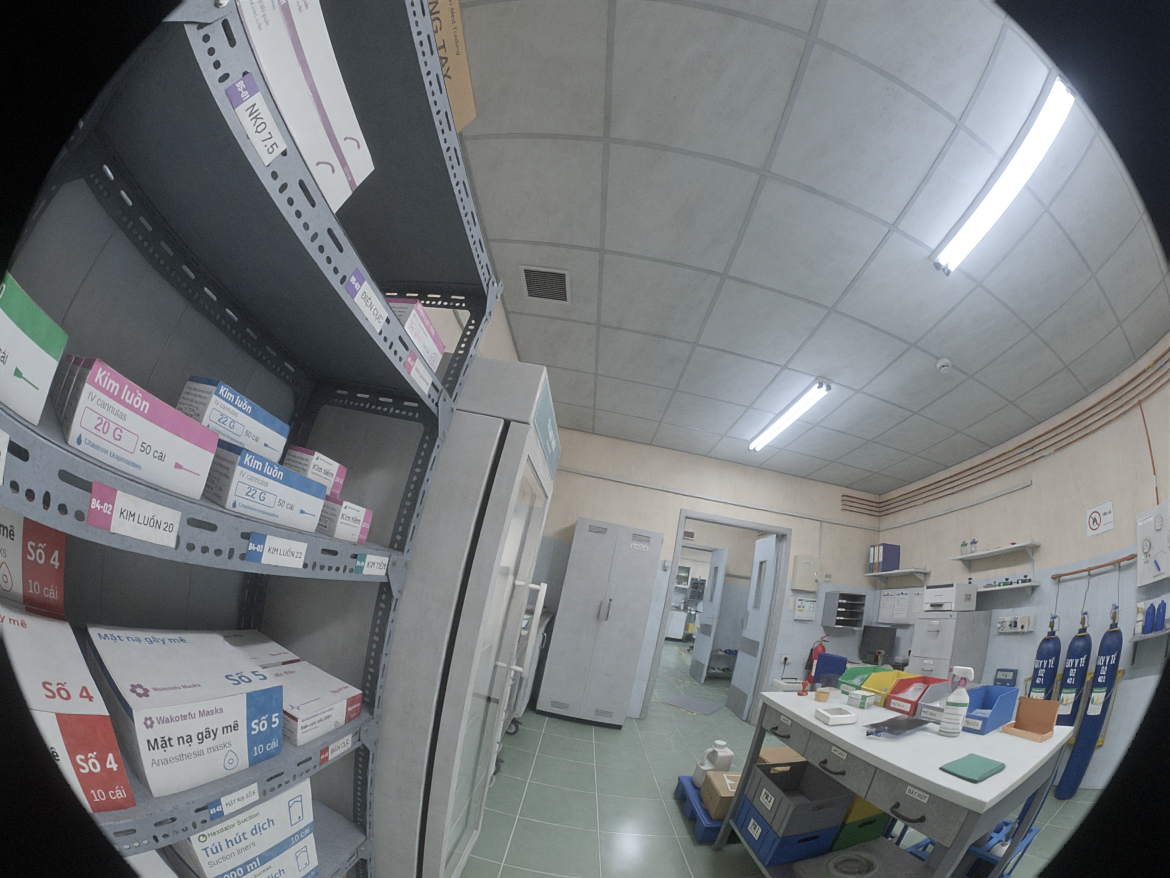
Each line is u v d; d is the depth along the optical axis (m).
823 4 0.308
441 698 0.653
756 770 1.141
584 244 1.610
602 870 0.914
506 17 0.579
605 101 0.897
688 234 1.422
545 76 0.818
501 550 0.771
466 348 0.849
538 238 1.616
